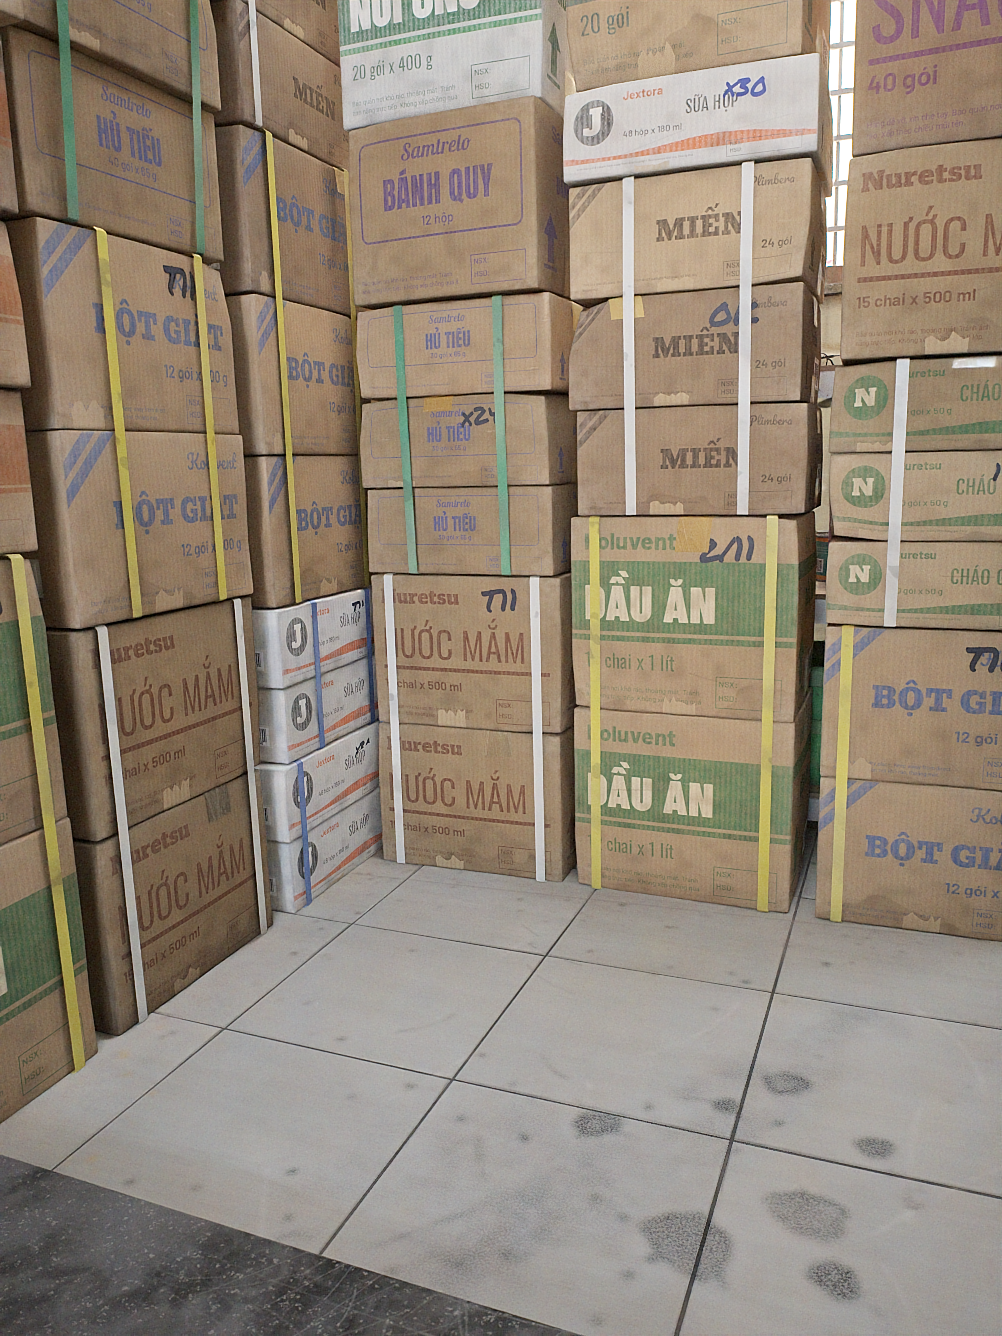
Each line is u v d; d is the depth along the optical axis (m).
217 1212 0.915
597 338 1.423
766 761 1.452
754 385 1.355
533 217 1.392
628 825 1.556
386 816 1.716
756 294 1.331
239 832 1.405
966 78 1.181
